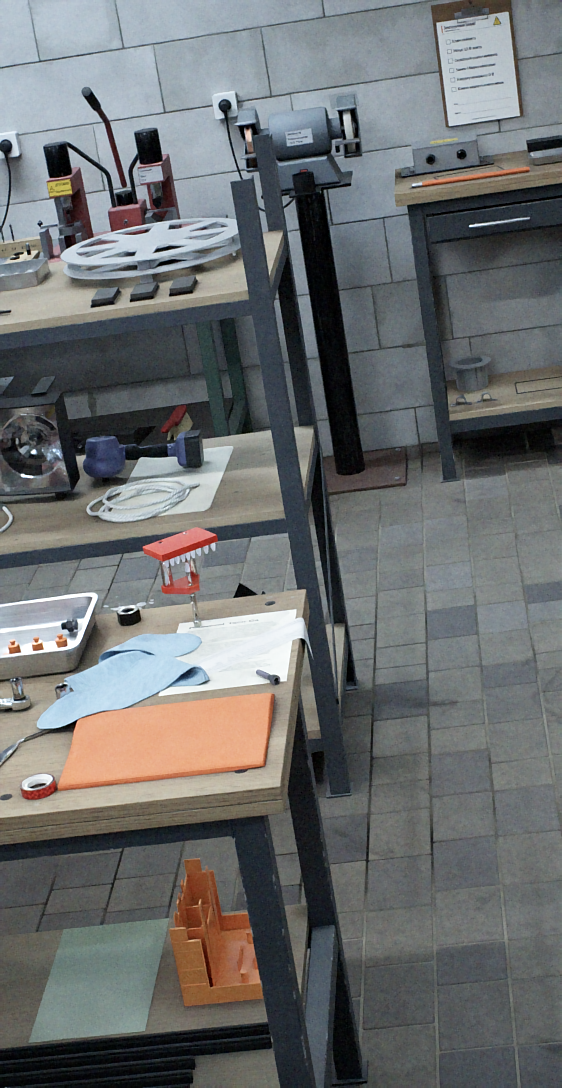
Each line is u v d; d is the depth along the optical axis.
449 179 5.242
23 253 5.506
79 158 5.656
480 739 3.955
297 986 2.310
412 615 4.635
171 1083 2.488
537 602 4.595
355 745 4.019
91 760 2.274
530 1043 2.953
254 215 3.406
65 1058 2.557
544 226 5.280
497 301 5.743
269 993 2.283
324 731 3.765
